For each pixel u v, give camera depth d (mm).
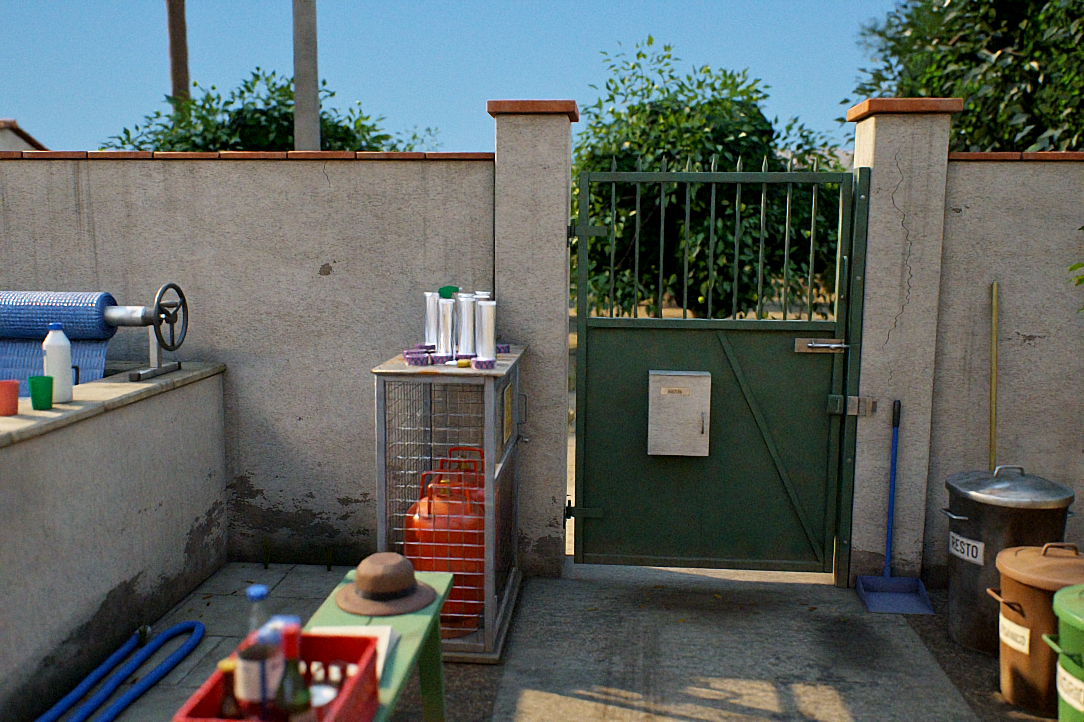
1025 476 3433
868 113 3796
